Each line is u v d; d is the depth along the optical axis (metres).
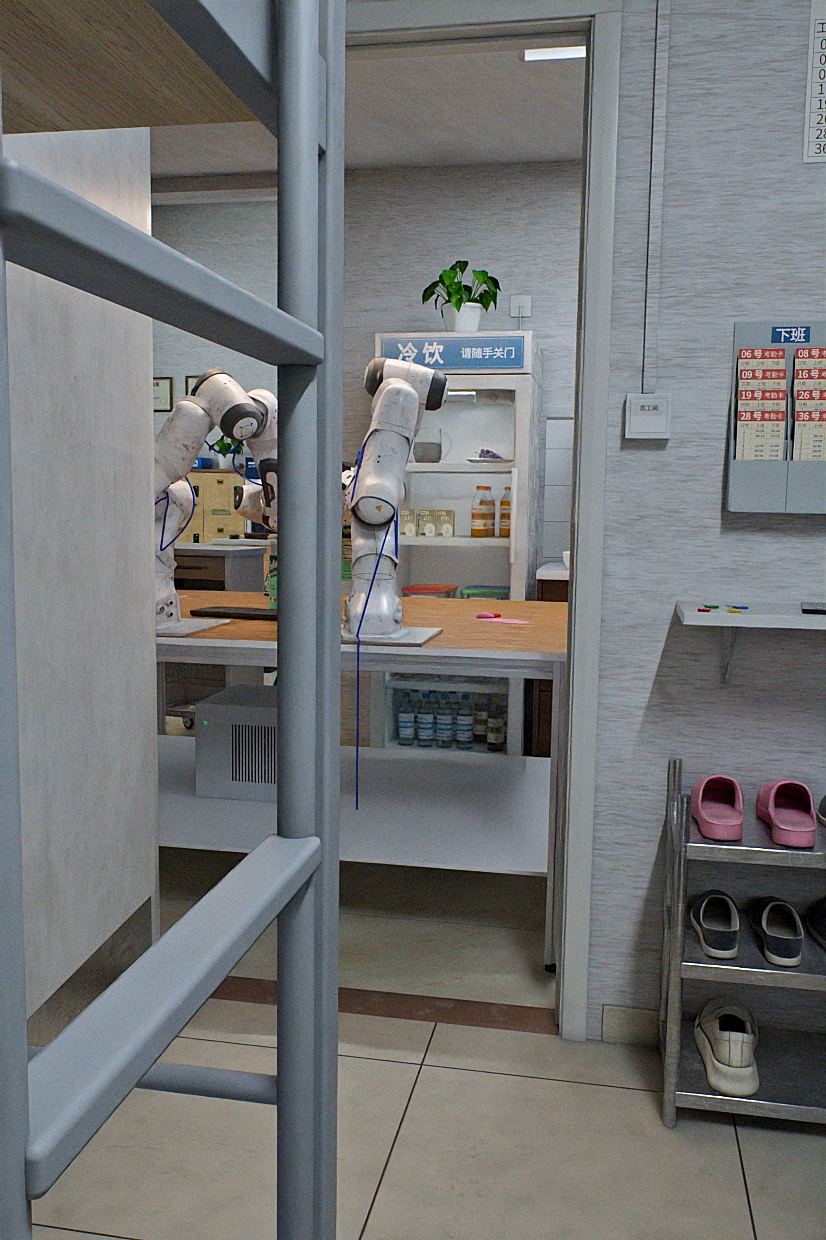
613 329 2.116
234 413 2.656
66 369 1.909
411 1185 1.786
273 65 0.636
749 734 2.151
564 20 2.070
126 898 2.263
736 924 1.991
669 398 2.077
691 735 2.173
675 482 2.125
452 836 2.888
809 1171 1.839
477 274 3.993
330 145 0.753
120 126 0.806
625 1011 2.253
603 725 2.204
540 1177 1.812
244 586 4.897
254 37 0.602
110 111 0.775
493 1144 1.903
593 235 2.092
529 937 2.810
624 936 2.244
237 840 2.827
